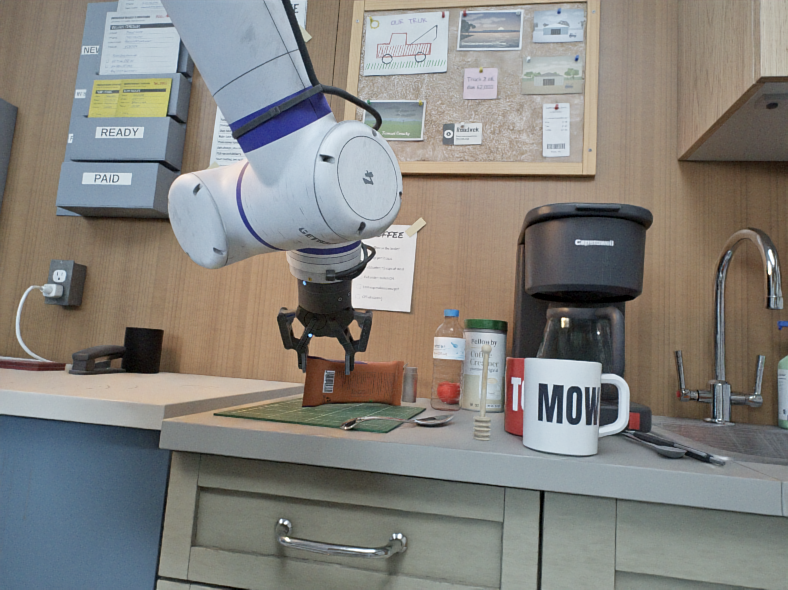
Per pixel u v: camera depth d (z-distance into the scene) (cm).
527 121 114.9
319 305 68.1
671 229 108.4
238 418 61.9
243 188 46.6
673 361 105.1
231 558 56.4
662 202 109.3
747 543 48.8
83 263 129.8
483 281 113.3
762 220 105.7
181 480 58.4
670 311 106.4
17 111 139.0
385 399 84.2
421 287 115.3
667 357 105.3
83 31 138.8
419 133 118.3
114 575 63.5
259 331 120.1
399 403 87.9
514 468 50.5
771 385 101.7
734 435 92.3
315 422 60.8
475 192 116.1
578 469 49.6
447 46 119.9
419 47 121.0
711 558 49.1
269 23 38.7
